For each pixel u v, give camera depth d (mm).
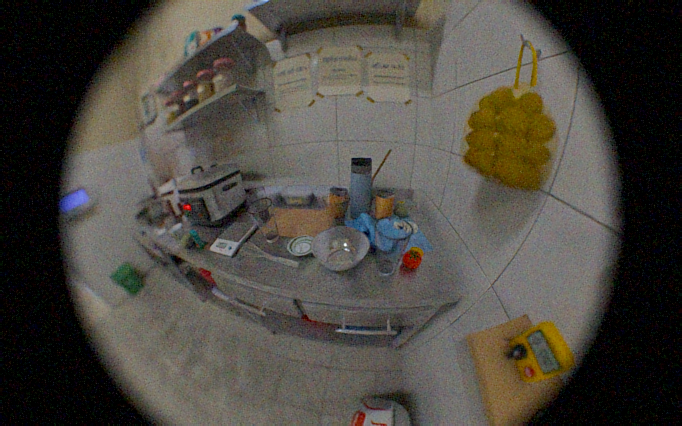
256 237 541
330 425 340
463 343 266
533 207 149
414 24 340
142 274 944
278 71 545
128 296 630
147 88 453
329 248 472
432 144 615
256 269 403
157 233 532
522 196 176
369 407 296
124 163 699
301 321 802
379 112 624
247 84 582
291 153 783
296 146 760
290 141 749
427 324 521
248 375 540
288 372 613
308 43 461
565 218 82
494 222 262
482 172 184
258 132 733
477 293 283
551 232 107
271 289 364
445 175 523
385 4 267
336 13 340
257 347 733
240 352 667
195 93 584
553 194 104
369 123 659
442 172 547
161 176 1004
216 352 611
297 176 849
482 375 83
